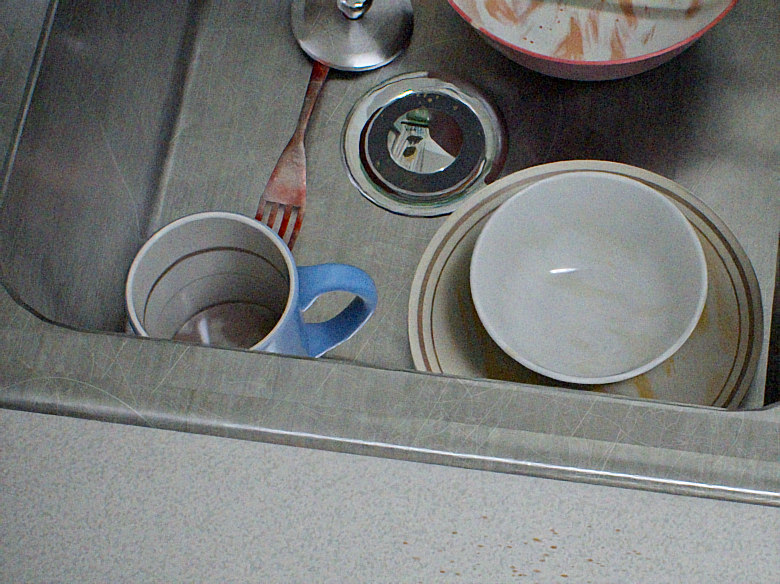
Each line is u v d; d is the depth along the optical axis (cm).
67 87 92.3
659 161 108.4
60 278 94.0
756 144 108.8
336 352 103.7
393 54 110.3
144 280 96.5
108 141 99.0
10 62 88.2
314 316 104.5
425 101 109.8
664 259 101.3
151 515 79.8
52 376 82.0
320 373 82.1
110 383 81.8
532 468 80.4
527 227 101.4
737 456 80.7
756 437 81.1
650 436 81.1
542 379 102.3
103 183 98.9
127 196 102.9
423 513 79.9
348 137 108.7
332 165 108.2
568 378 95.9
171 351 82.5
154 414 81.2
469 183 107.6
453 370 101.8
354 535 79.6
